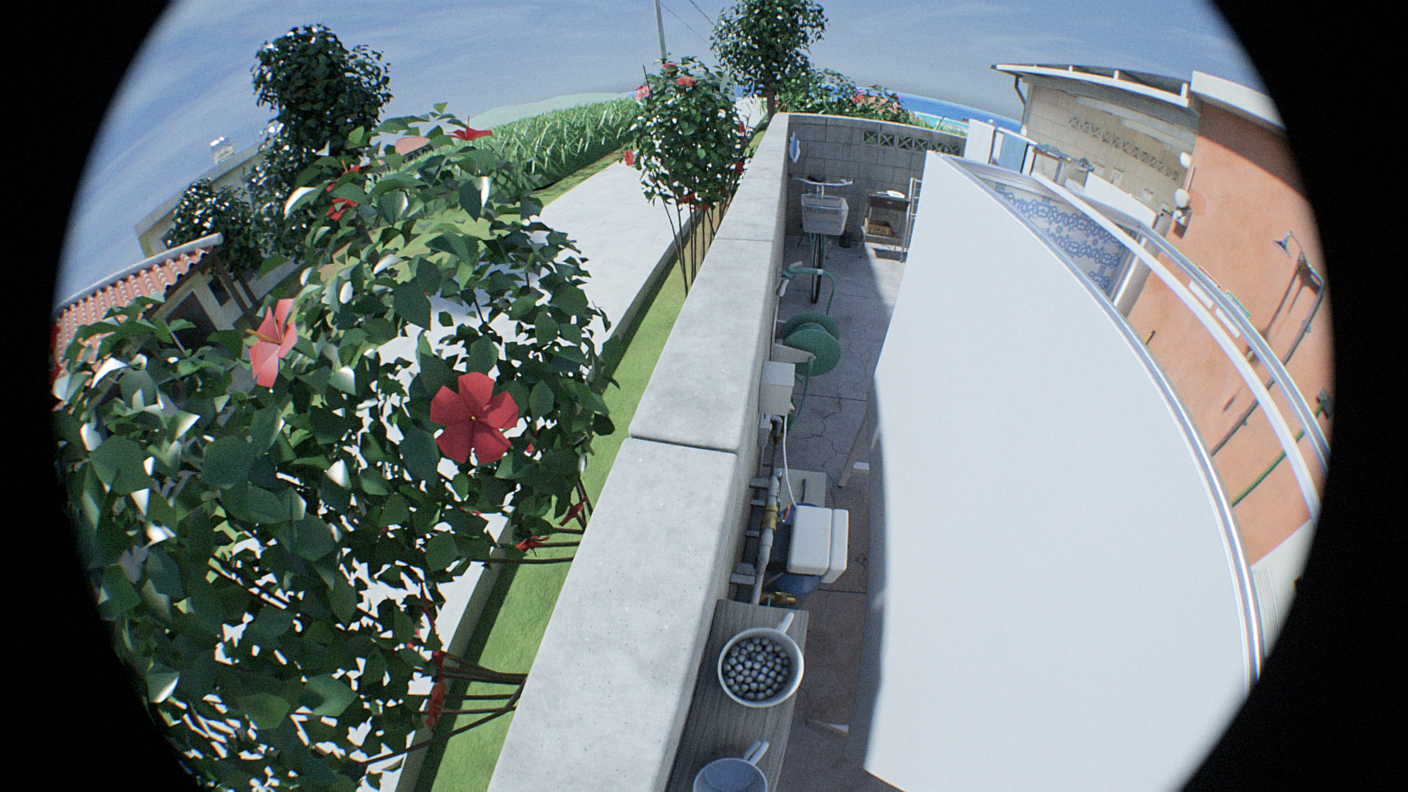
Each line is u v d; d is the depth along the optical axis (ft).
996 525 1.336
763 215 3.210
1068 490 0.886
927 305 2.768
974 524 1.549
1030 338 1.279
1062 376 1.025
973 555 1.468
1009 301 1.476
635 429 1.574
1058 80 5.378
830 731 2.623
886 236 11.869
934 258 2.605
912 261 3.206
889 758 1.324
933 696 1.277
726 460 1.420
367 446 1.562
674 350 1.921
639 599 1.056
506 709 2.515
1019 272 1.368
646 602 1.048
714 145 9.037
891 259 12.366
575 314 2.322
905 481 2.811
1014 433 1.347
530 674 0.867
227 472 0.542
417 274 1.391
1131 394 0.632
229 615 0.572
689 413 1.609
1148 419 0.545
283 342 0.956
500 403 1.548
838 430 7.287
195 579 0.324
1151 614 0.332
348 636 1.626
